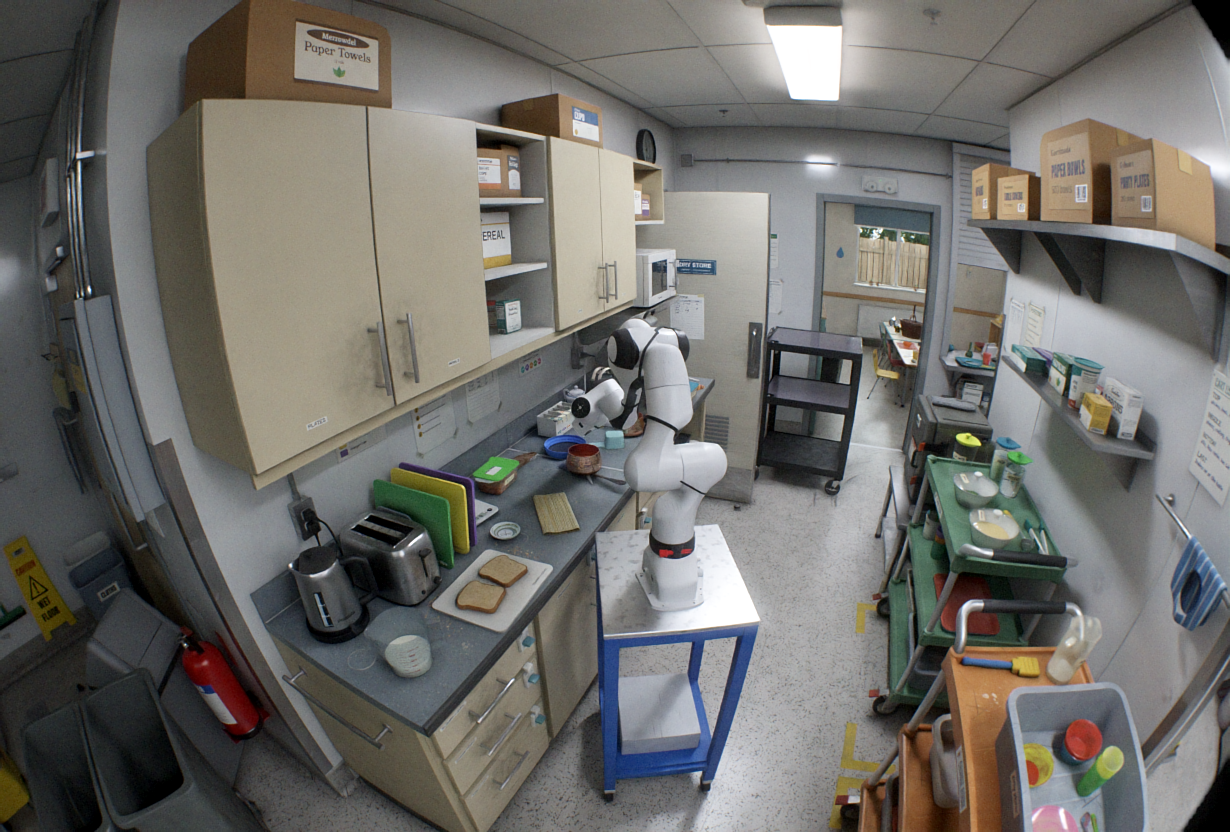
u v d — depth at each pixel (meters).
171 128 0.673
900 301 6.808
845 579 2.531
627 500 1.857
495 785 1.281
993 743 0.689
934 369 3.527
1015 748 0.563
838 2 1.145
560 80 2.213
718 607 1.214
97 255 0.820
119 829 0.533
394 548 1.247
